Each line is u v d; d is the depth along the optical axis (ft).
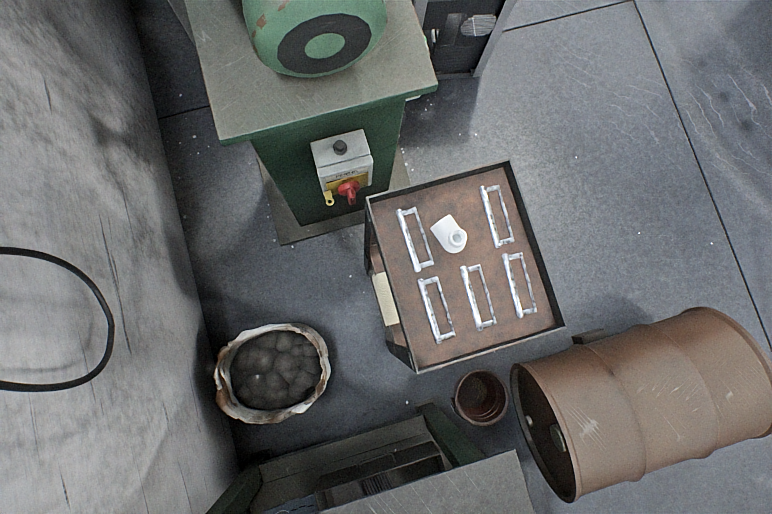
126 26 5.282
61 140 3.211
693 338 4.275
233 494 3.705
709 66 5.848
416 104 5.627
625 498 5.058
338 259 5.320
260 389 4.700
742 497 5.104
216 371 4.352
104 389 2.899
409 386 5.146
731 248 5.530
